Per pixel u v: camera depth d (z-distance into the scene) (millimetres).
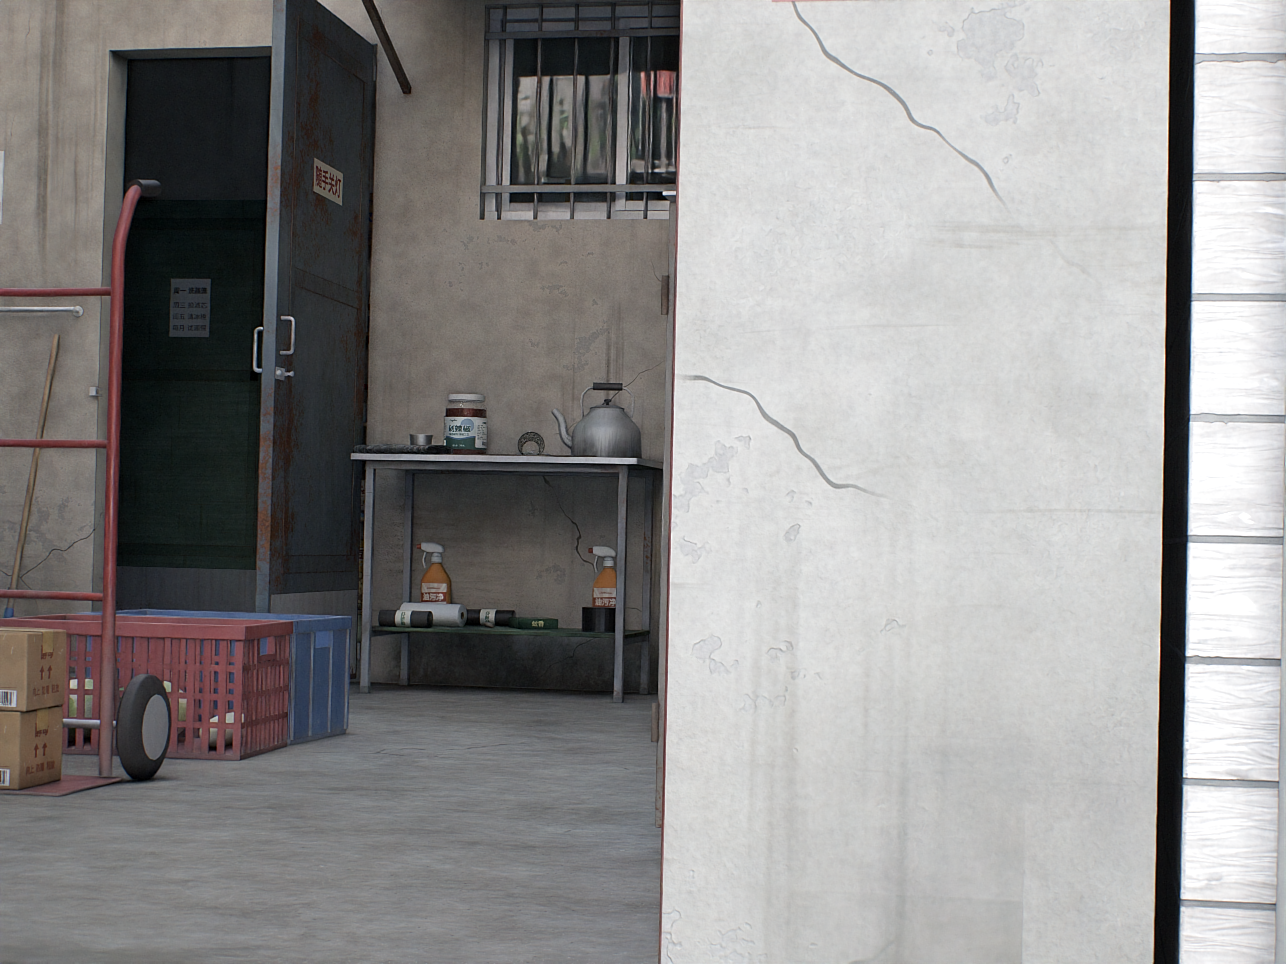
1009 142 1872
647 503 7188
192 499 10993
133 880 3088
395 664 7410
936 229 1882
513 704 6594
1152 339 1845
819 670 1889
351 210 7264
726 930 1897
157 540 11015
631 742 5431
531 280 7363
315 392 6925
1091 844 1842
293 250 6671
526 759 4946
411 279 7440
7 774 4059
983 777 1860
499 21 7474
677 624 1913
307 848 3452
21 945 2575
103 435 7688
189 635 4773
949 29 1885
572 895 3058
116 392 4296
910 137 1888
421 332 7428
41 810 3828
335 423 7138
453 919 2840
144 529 11027
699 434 1914
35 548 7664
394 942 2668
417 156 7450
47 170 7700
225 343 10991
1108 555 1847
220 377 10986
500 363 7374
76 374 7655
